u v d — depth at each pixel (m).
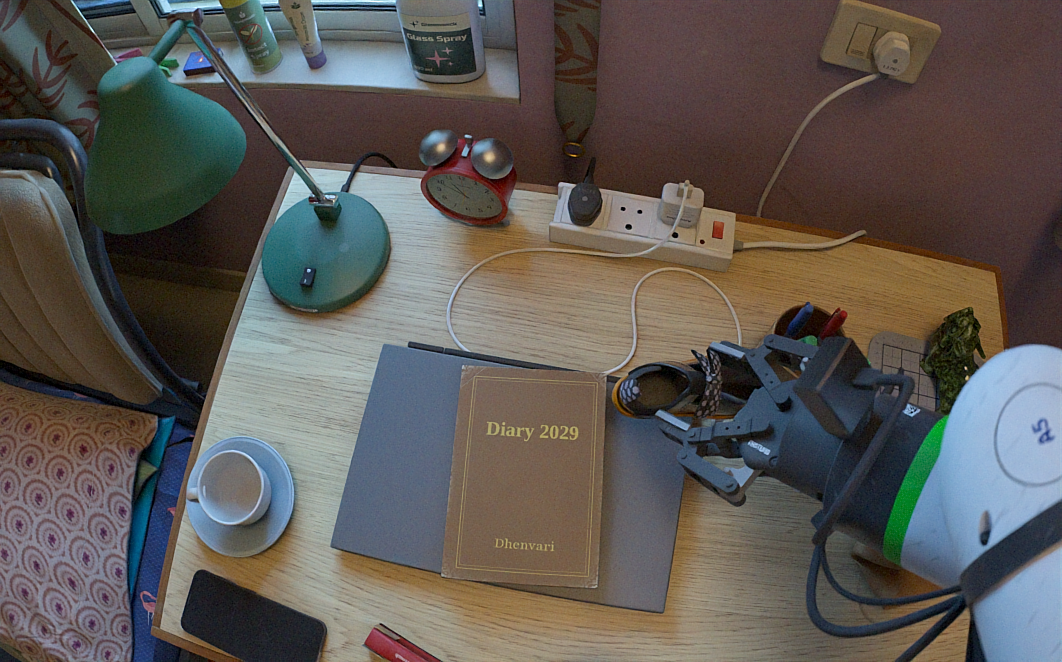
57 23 0.637
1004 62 0.554
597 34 0.631
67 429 0.794
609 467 0.654
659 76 0.718
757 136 0.775
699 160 0.841
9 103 0.721
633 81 0.734
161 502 0.877
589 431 0.650
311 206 0.784
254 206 1.150
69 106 0.719
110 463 0.802
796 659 0.589
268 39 0.795
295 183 0.824
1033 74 0.551
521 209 0.796
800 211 0.895
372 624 0.617
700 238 0.737
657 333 0.731
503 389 0.669
